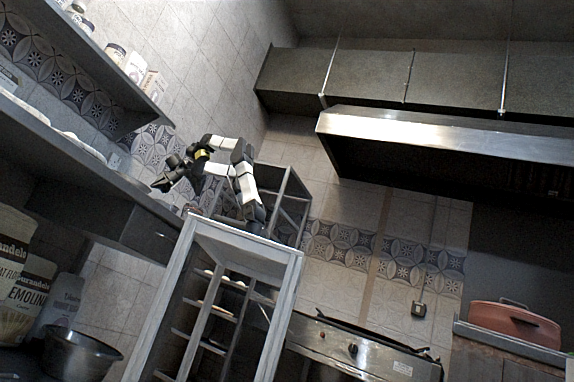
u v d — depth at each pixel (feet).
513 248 9.265
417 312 9.265
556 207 9.342
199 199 10.584
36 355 5.882
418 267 9.807
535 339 6.051
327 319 8.241
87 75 7.244
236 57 11.419
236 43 11.350
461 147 8.295
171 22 9.046
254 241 4.787
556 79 9.256
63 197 5.849
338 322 8.290
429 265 9.741
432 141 8.588
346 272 10.356
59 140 4.143
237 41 11.383
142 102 7.502
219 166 7.118
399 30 12.931
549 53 11.167
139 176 8.670
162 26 8.819
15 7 6.066
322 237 11.016
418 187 10.702
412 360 7.024
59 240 7.168
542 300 8.618
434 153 10.268
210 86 10.512
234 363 10.287
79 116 7.269
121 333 8.672
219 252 6.603
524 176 9.519
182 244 4.890
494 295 8.972
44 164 5.294
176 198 9.787
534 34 11.302
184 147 9.856
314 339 7.744
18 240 5.235
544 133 8.051
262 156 12.979
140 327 9.156
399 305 9.567
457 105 9.823
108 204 5.475
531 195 9.646
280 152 12.805
